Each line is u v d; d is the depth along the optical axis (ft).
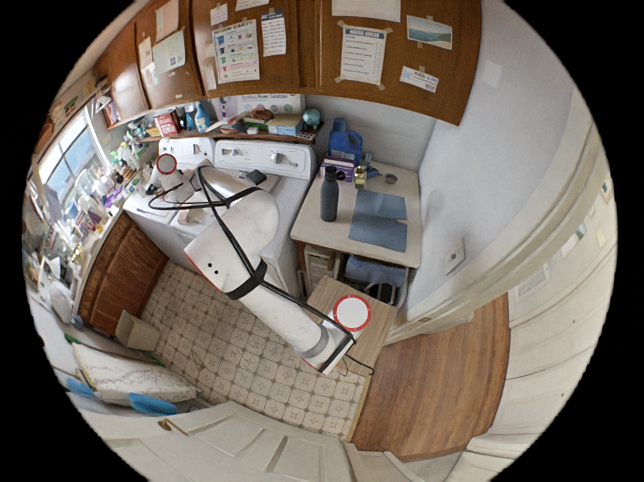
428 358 4.434
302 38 1.622
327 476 1.401
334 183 2.614
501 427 1.894
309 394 4.073
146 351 4.210
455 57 1.242
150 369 2.994
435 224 2.510
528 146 0.741
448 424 3.115
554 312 2.487
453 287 1.587
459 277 1.526
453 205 2.026
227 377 4.199
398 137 3.460
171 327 4.808
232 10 1.191
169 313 5.049
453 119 1.921
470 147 1.674
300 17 1.367
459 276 1.530
